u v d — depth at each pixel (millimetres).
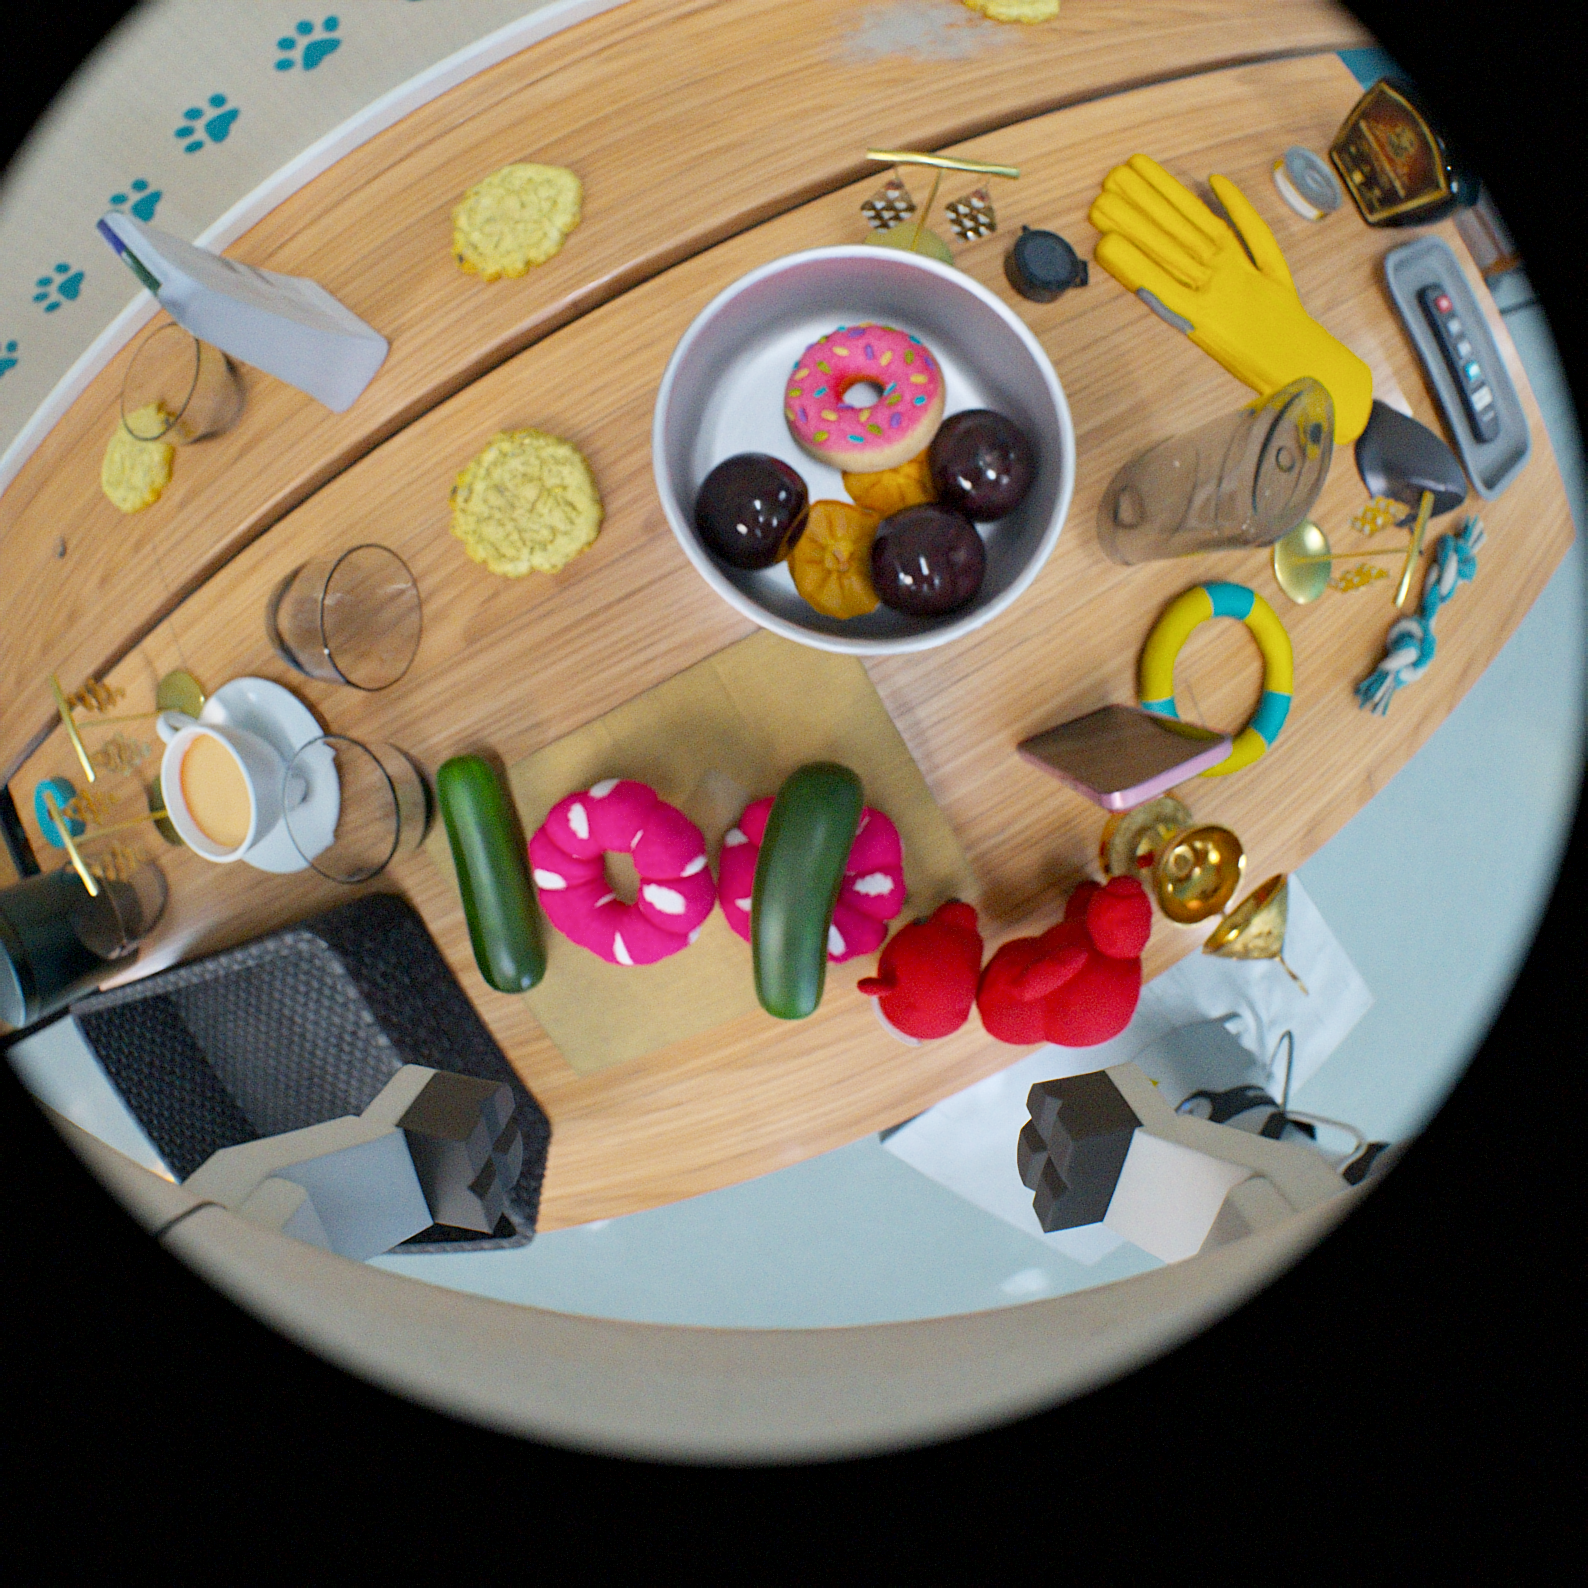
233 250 473
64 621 480
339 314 438
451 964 459
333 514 463
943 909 401
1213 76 436
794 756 446
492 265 451
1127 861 426
